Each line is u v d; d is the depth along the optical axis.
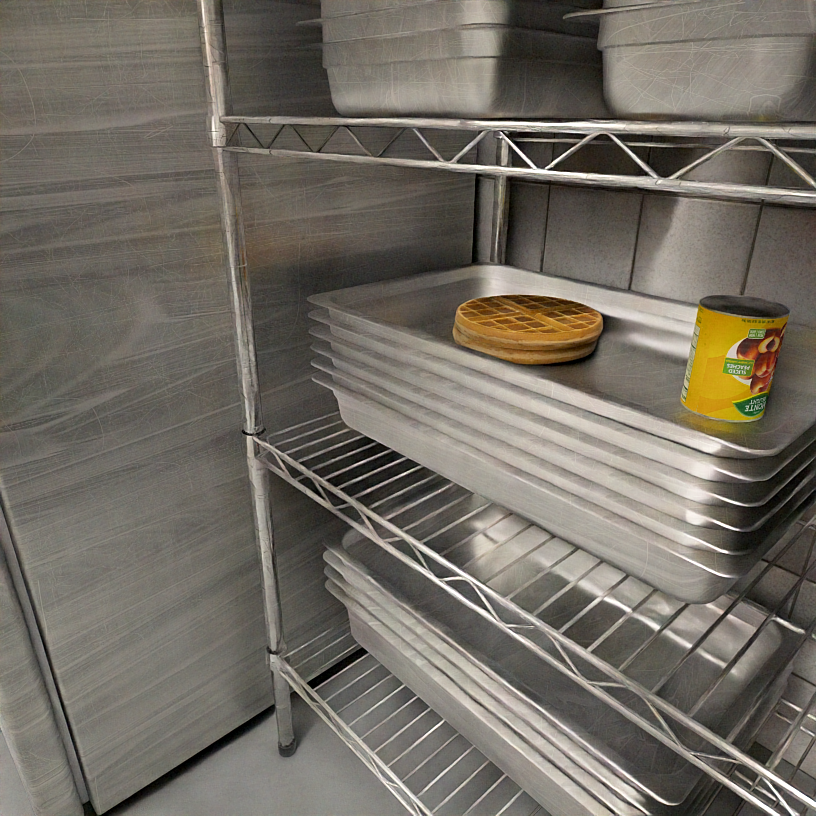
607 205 0.896
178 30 0.670
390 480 0.708
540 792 0.725
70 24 0.606
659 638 0.875
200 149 0.723
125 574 0.825
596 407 0.517
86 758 0.871
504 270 0.926
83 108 0.634
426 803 0.975
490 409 0.605
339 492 0.684
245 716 1.054
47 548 0.746
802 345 0.666
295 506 0.986
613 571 0.925
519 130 0.398
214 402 0.835
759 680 0.689
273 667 0.958
